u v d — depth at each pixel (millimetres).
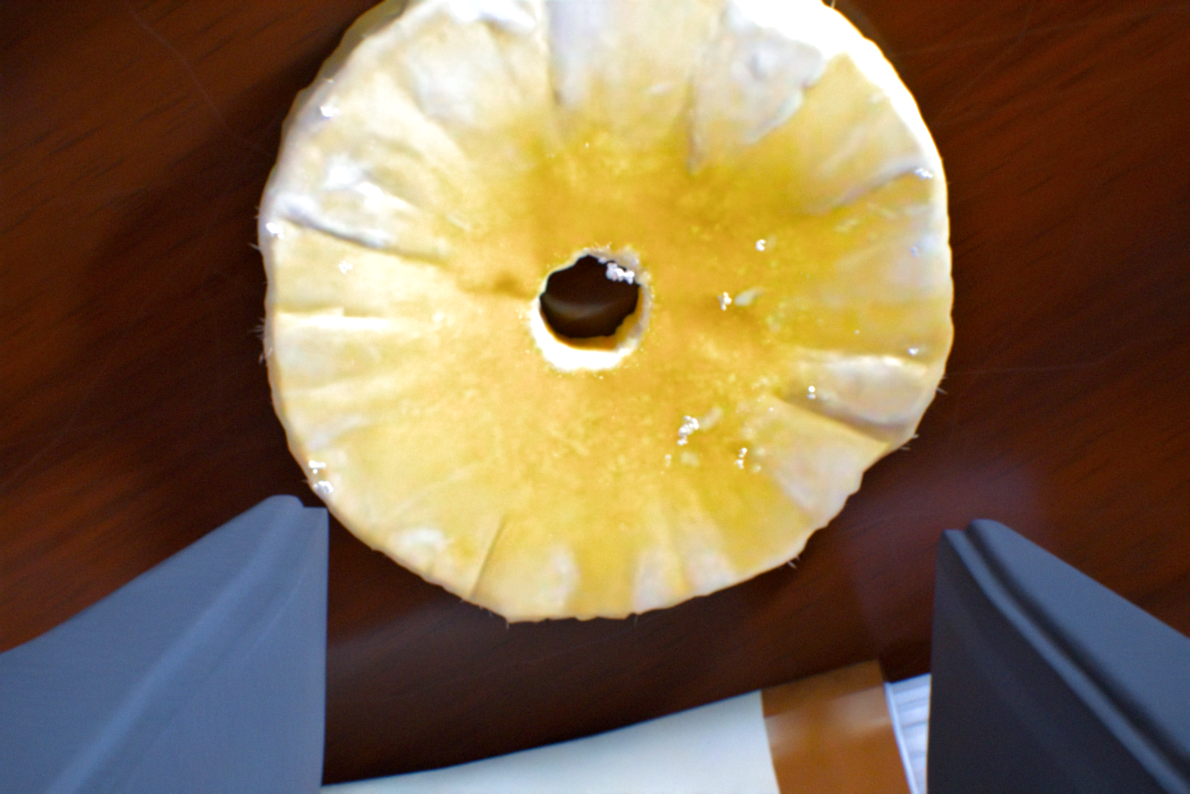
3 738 74
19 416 277
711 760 277
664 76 253
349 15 257
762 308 267
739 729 279
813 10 252
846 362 269
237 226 268
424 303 264
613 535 277
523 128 255
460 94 252
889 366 269
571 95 253
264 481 282
